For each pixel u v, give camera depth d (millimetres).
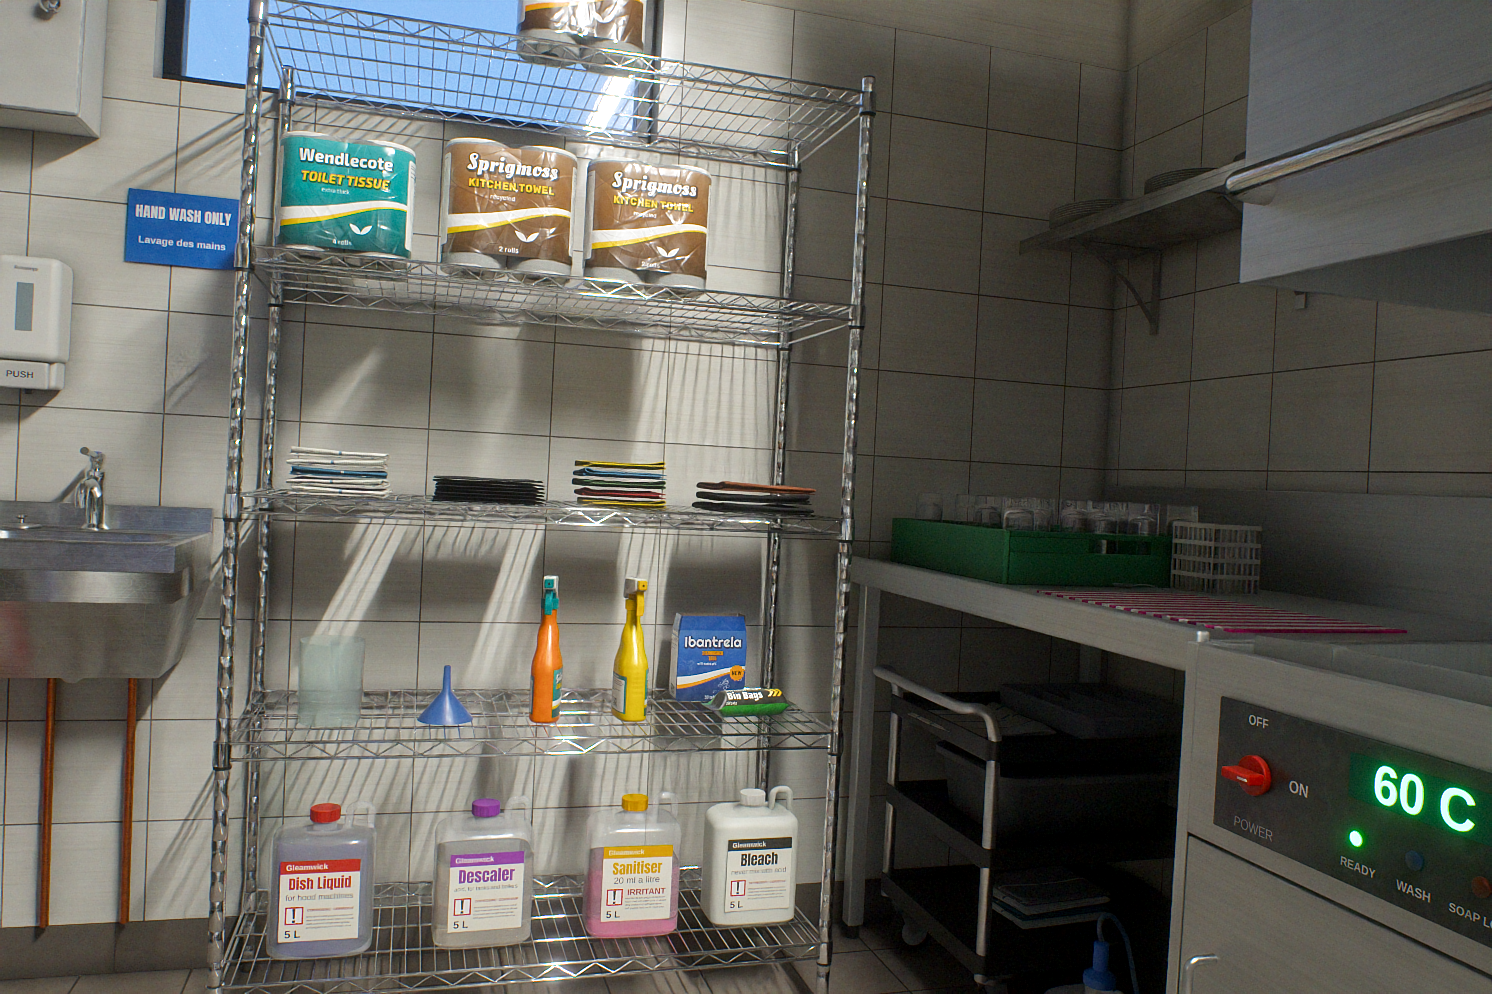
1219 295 2375
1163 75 2589
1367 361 1991
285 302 2173
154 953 2139
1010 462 2665
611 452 2381
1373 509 1946
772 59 2465
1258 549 2028
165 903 2145
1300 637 1411
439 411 2275
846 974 2298
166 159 2113
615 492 2093
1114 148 2729
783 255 2484
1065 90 2685
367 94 2201
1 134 2030
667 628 2427
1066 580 2052
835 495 2535
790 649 2512
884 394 2564
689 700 2282
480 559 2306
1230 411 2328
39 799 2076
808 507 2516
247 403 2167
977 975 2019
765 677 2469
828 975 2077
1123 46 2733
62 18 1921
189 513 2126
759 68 2457
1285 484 2169
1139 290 2645
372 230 1831
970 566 2130
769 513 2116
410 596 2267
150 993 2050
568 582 2361
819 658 2533
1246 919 1216
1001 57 2632
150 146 2105
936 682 2622
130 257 2094
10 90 1901
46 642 1829
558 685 2020
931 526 2298
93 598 1776
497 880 1971
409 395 2257
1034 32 2659
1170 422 2514
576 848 2380
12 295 1959
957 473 2624
